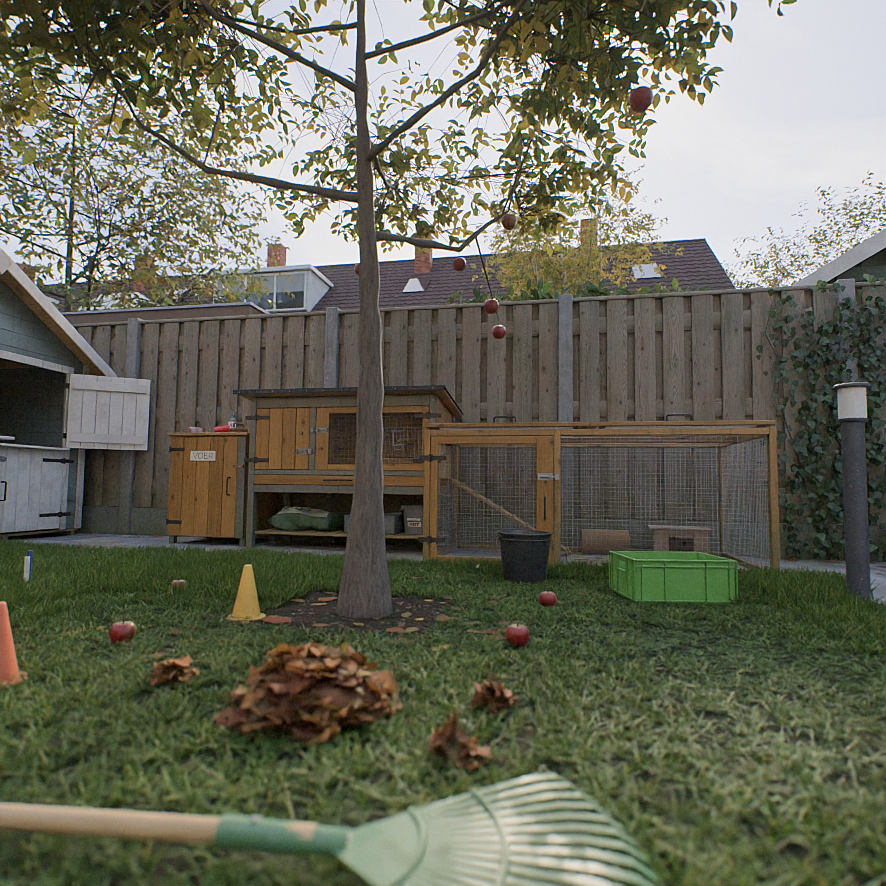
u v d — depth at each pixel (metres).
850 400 2.244
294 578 2.383
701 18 1.865
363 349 2.033
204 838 0.650
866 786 0.876
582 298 4.225
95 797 0.783
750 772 0.912
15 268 4.022
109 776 0.865
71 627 1.687
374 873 0.588
